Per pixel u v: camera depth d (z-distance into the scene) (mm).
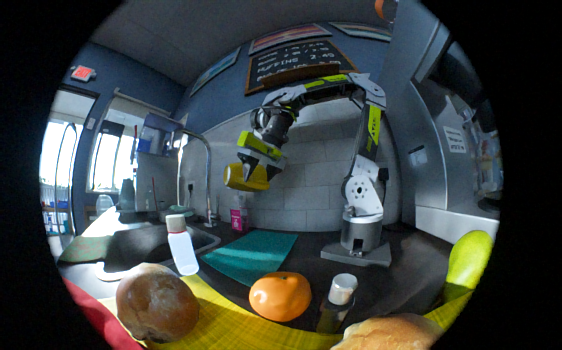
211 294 82
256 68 486
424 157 89
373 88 137
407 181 160
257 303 61
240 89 532
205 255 177
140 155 332
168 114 986
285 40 414
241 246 241
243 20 346
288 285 76
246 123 461
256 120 286
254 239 286
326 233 293
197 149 608
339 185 306
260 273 142
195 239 318
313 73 333
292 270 151
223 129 519
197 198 569
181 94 1123
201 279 106
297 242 263
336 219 300
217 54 765
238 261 175
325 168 326
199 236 307
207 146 402
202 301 65
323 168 329
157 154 440
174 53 461
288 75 362
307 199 342
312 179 341
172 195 536
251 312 66
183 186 660
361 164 167
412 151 128
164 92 832
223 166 492
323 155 331
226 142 499
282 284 78
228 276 130
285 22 399
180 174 697
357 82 155
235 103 529
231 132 492
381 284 56
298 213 349
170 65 606
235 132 481
